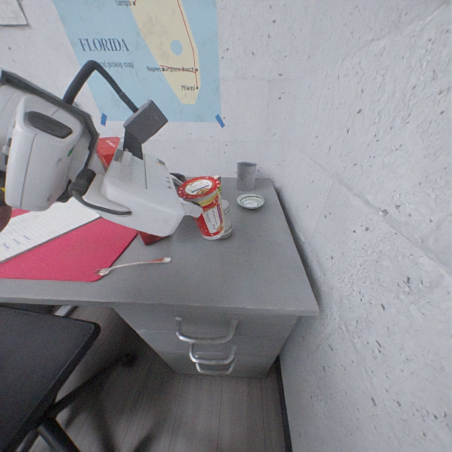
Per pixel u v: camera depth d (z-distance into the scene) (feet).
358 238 0.868
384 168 0.722
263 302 0.938
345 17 1.040
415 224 0.588
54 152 0.365
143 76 1.887
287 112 2.048
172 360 1.959
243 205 1.696
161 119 0.572
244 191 2.160
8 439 1.106
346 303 0.948
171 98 2.004
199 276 1.077
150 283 1.032
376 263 0.749
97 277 1.048
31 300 0.968
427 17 0.569
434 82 0.542
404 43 0.649
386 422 0.676
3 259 1.133
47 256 1.190
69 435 2.003
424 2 0.580
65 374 1.392
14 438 1.112
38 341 1.534
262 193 2.114
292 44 1.690
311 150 1.492
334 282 1.072
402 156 0.643
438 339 0.510
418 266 0.574
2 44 1.775
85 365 2.542
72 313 3.174
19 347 1.500
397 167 0.662
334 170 1.112
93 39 1.723
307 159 1.577
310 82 1.561
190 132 2.230
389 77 0.711
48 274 1.064
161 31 1.668
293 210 1.949
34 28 1.693
